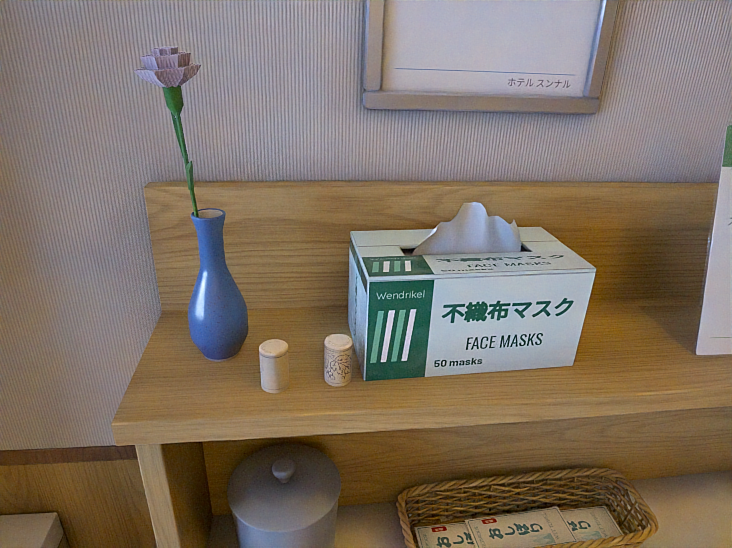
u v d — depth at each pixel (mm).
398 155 511
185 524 498
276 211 494
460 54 474
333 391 417
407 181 516
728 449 727
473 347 433
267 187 484
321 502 521
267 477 544
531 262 426
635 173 552
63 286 524
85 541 678
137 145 476
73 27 429
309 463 564
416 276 396
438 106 485
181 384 418
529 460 681
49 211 491
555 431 665
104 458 620
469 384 431
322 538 529
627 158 543
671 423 688
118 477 638
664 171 555
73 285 525
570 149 531
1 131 455
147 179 490
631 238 557
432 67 476
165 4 431
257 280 522
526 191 518
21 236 497
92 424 600
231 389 415
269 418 388
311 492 528
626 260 568
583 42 483
